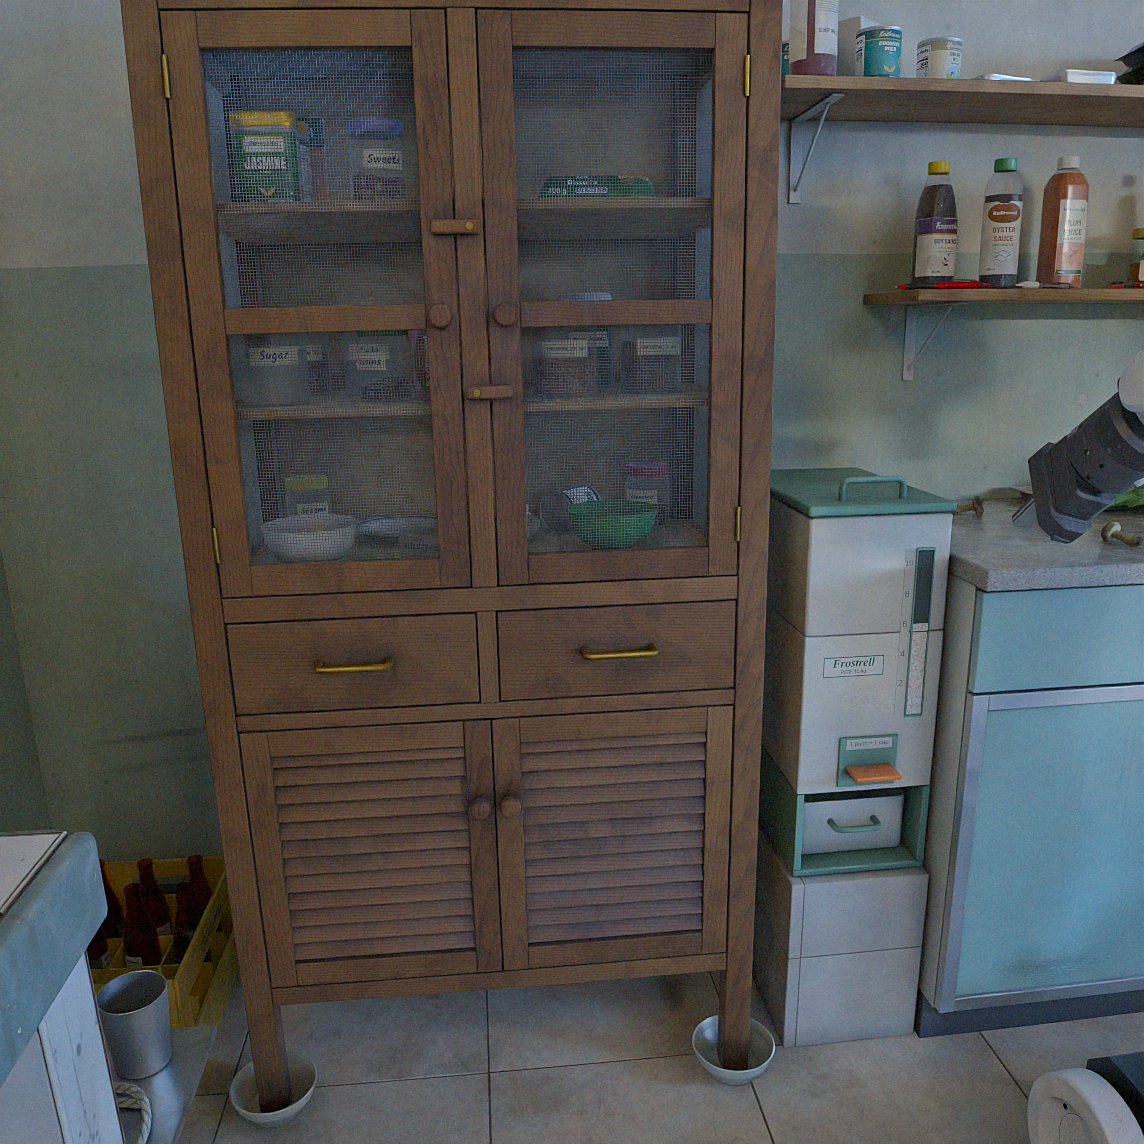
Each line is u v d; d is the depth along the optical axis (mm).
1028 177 1615
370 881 1298
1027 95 1385
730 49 1070
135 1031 958
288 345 1116
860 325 1651
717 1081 1430
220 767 1228
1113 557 1291
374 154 1120
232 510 1146
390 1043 1522
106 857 1761
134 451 1581
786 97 1395
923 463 1727
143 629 1659
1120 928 1435
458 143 1067
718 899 1356
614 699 1261
